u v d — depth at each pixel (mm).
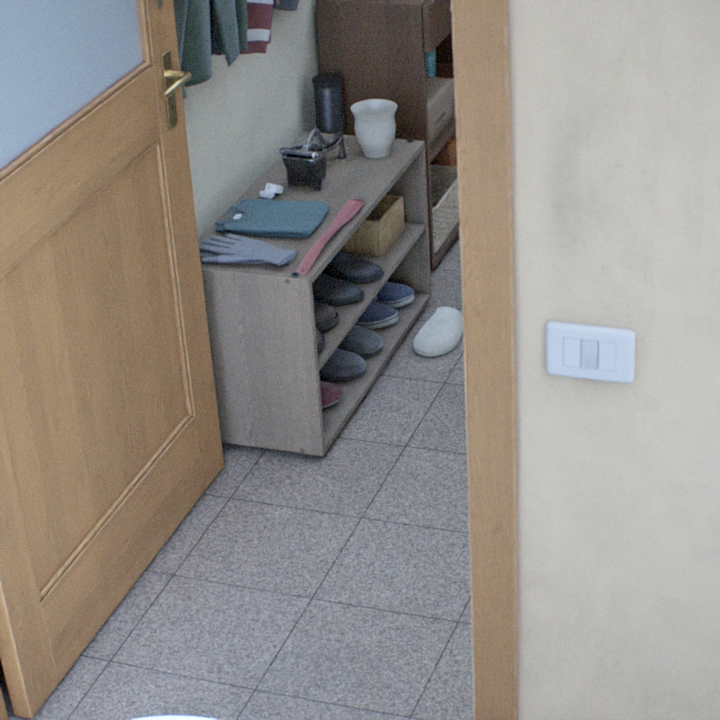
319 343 3954
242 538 3770
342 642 3430
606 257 2224
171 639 3463
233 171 4205
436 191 5124
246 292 3851
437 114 4800
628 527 2424
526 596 2546
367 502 3870
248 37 4058
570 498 2432
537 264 2262
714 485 2343
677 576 2440
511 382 2352
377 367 4334
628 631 2518
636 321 2256
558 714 2644
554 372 2326
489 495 2460
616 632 2526
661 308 2235
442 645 3404
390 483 3934
